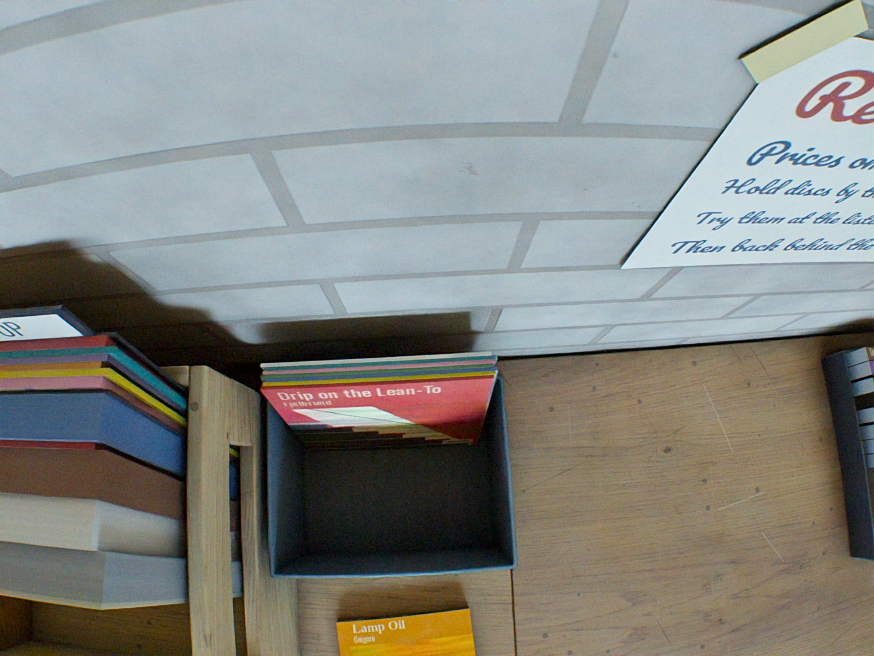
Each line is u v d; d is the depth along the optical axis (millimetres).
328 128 187
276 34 140
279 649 415
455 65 159
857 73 148
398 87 168
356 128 189
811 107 170
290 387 388
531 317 444
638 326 495
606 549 518
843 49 138
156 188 213
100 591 208
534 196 246
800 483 533
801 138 191
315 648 488
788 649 473
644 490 536
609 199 250
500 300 395
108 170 194
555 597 504
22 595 208
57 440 232
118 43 132
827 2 122
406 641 482
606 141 202
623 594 503
